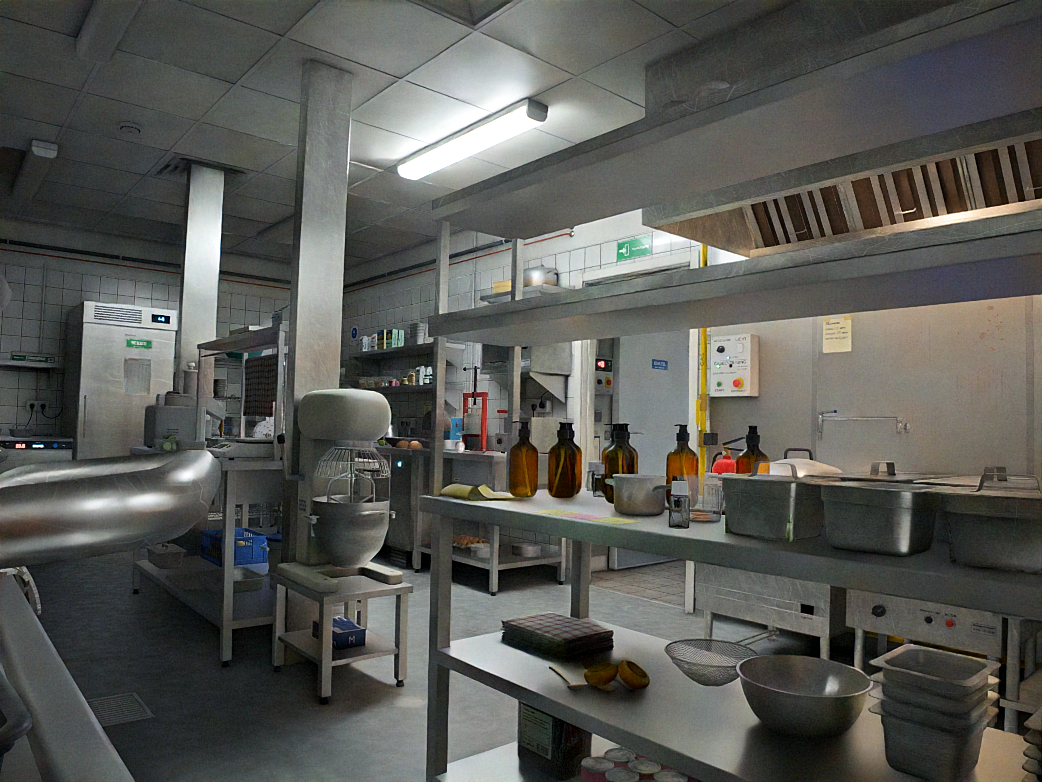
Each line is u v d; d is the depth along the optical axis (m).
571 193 1.627
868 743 1.281
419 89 3.623
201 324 4.728
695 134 1.279
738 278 1.178
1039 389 3.001
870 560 1.015
